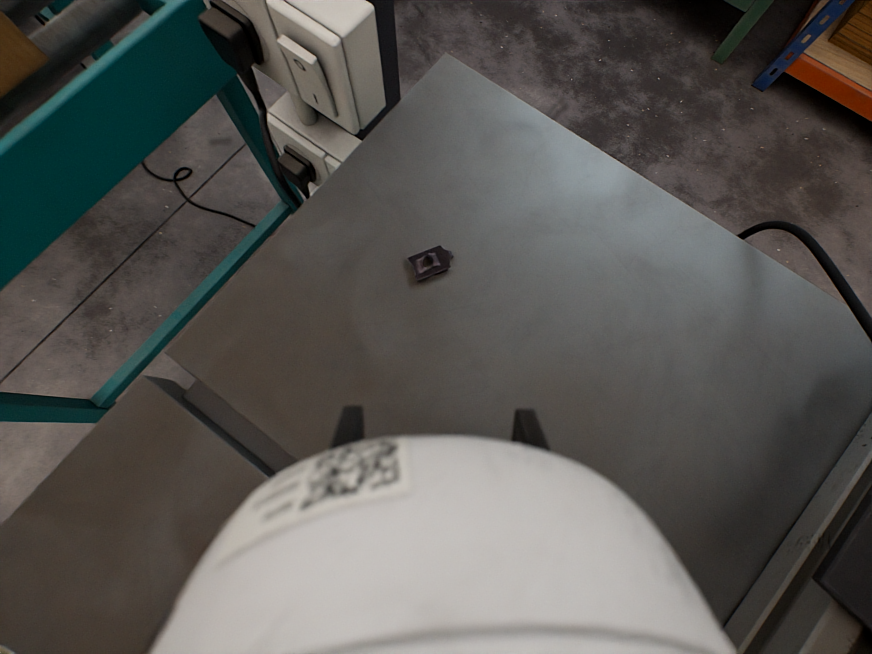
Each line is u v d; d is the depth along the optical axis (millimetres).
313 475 54
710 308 248
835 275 223
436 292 243
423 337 236
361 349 233
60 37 425
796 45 1082
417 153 265
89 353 953
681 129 1171
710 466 225
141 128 426
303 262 244
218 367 227
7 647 192
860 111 1114
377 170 261
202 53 431
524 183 263
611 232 257
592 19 1255
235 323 234
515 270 248
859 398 238
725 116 1188
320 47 267
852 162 1168
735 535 217
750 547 216
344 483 51
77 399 690
